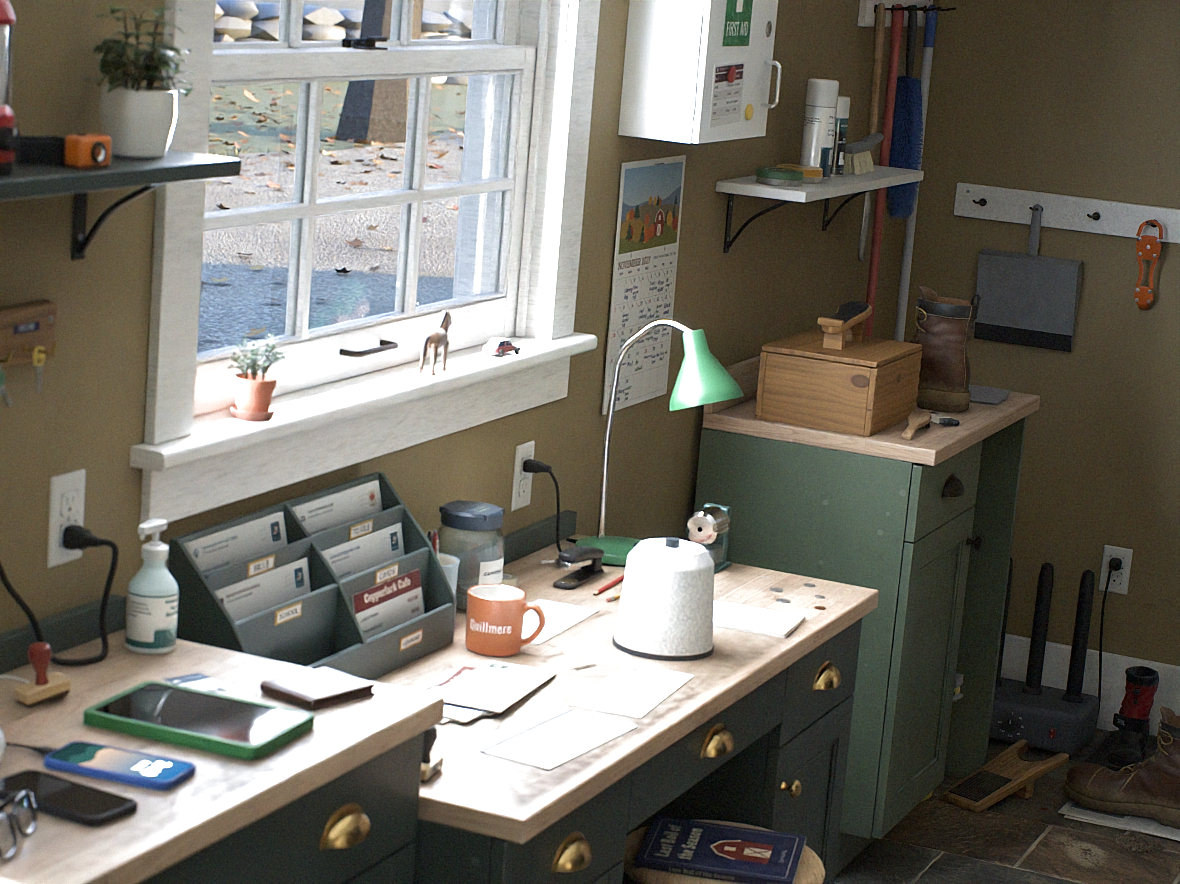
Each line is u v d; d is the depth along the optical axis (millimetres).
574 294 4428
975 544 5303
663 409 4948
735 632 4023
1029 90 6132
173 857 2574
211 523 3478
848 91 5671
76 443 3156
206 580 3336
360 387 3798
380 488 3839
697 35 4448
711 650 3883
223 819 2655
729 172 5074
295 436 3619
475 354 4167
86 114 3067
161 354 3266
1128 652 6240
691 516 4375
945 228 6268
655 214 4738
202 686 3059
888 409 5064
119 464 3250
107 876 2466
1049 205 6136
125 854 2511
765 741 4081
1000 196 6182
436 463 4080
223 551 3437
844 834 5153
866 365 4955
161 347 3264
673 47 4469
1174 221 6020
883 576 4979
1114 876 5273
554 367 4404
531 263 4356
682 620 3831
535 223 4342
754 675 3823
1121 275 6108
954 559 5283
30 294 3021
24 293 3010
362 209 3832
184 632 3356
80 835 2551
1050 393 6223
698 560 3840
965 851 5346
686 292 4962
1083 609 6041
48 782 2665
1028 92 6134
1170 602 6179
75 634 3180
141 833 2570
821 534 5019
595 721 3508
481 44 4213
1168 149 6018
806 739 4199
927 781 5336
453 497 4157
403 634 3678
